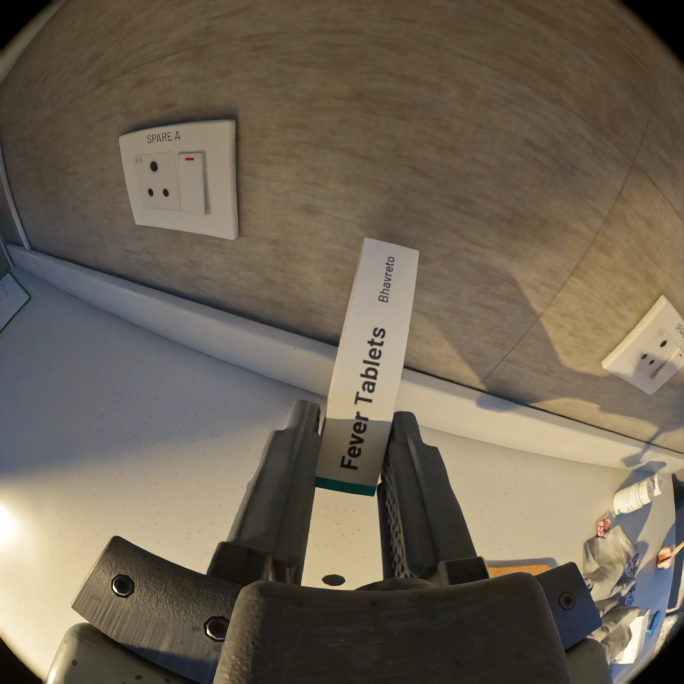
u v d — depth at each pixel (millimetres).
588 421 222
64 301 305
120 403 233
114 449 200
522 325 171
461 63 69
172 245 207
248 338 242
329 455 93
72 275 266
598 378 176
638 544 149
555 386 202
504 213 121
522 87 66
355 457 93
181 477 204
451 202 129
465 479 241
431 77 80
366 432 95
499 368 209
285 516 54
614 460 234
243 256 199
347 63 84
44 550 97
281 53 83
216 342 265
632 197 73
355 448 94
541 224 116
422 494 63
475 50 61
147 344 288
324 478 92
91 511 152
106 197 177
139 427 223
